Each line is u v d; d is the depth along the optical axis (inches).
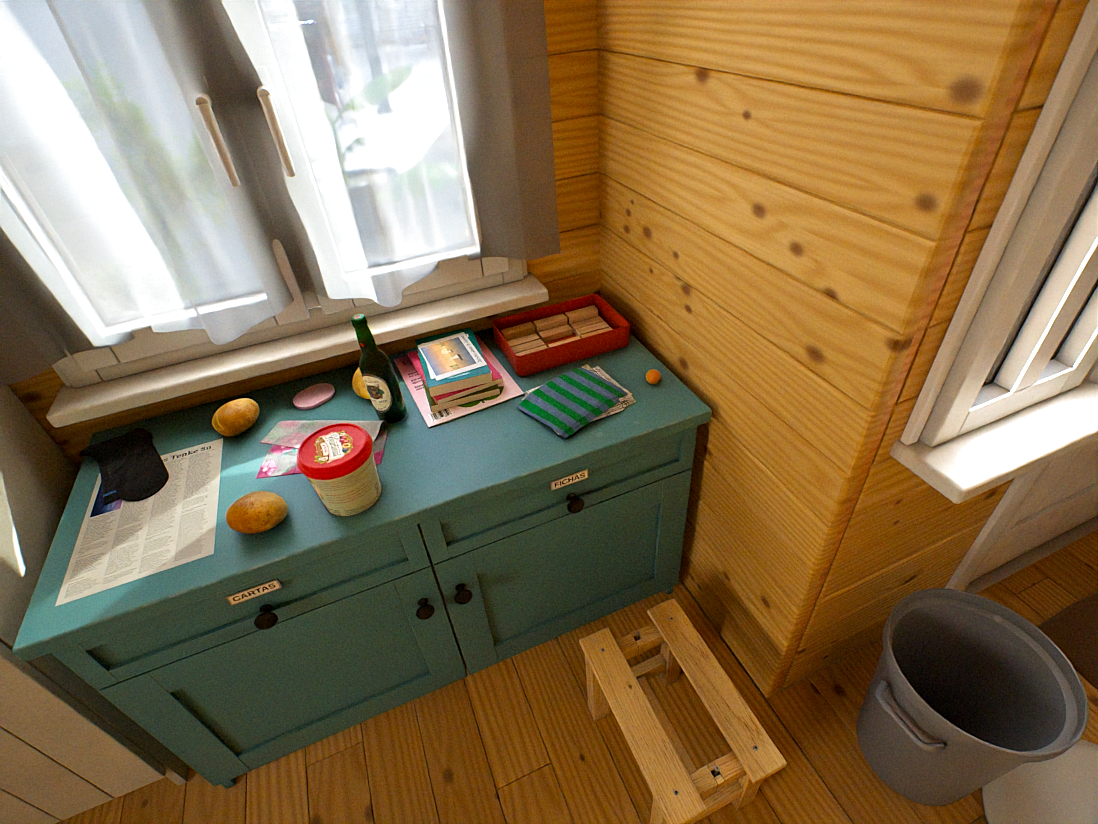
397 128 38.02
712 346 40.76
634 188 44.49
